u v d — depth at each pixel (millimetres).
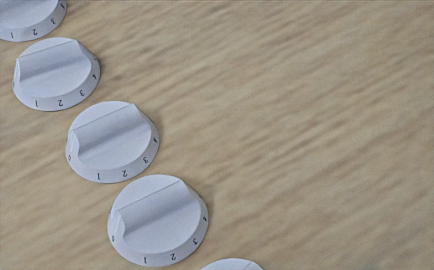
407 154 391
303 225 371
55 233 376
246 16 452
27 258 369
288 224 372
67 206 384
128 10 459
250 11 454
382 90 415
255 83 423
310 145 397
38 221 380
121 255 366
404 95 413
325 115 408
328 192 381
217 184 387
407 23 442
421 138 396
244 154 396
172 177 380
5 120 417
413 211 373
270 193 382
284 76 424
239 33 444
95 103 420
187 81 426
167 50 440
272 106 413
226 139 402
